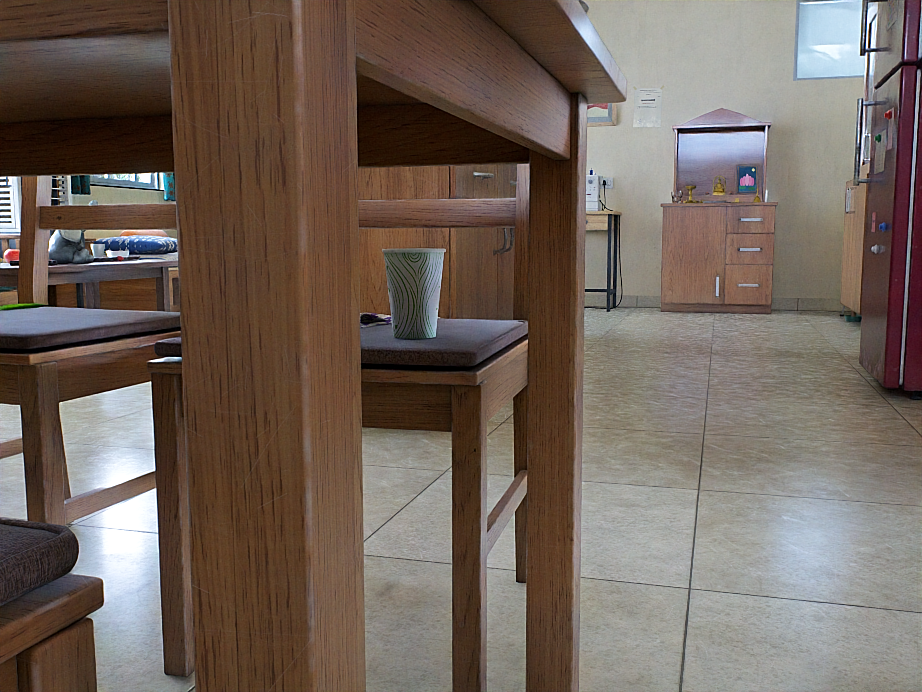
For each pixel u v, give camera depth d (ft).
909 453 7.797
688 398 10.440
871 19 18.515
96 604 1.347
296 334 1.106
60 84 2.925
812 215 22.052
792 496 6.529
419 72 1.576
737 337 16.596
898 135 9.970
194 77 1.104
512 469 7.303
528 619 3.387
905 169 9.980
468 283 8.912
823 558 5.280
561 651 3.365
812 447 8.026
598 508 6.256
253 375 1.129
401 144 3.401
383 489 6.739
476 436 3.420
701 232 21.377
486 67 2.013
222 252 1.121
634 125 22.954
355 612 1.283
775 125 22.048
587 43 2.358
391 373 3.440
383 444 8.188
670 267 21.673
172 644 3.870
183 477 3.796
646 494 6.590
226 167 1.106
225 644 1.188
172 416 3.737
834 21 21.747
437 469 7.310
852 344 15.496
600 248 23.594
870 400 10.282
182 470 3.786
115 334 4.434
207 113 1.104
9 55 2.454
